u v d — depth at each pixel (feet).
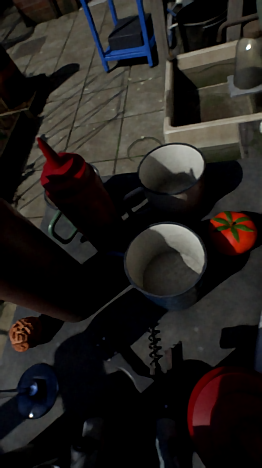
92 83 7.827
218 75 4.540
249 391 0.397
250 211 1.131
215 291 1.008
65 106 7.629
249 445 0.286
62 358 1.055
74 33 10.147
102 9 10.547
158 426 0.513
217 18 4.186
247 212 1.133
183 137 3.574
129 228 1.275
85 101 7.451
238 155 3.762
